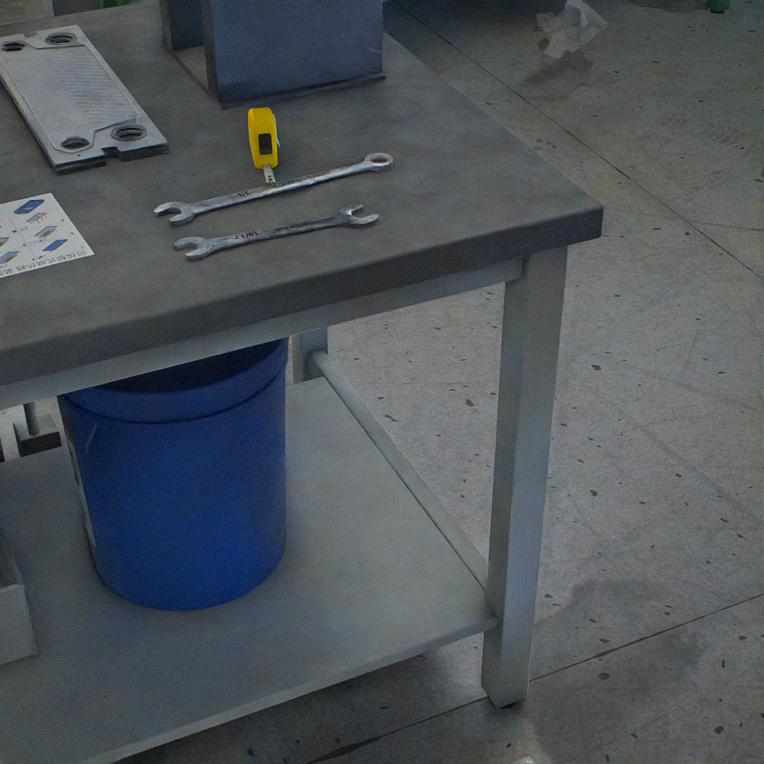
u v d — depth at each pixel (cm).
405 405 251.3
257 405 169.1
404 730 190.0
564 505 228.7
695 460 238.3
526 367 157.7
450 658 200.9
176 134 160.4
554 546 220.5
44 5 417.3
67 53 176.8
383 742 188.3
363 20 168.4
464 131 161.0
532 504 171.1
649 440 242.9
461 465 237.2
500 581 178.8
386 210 145.3
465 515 226.6
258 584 186.9
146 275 134.6
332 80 171.1
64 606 184.3
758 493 231.2
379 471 207.6
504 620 181.4
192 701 170.9
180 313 130.2
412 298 146.2
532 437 164.5
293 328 141.5
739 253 296.1
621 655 201.4
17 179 151.2
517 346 157.0
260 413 170.4
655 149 337.0
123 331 128.6
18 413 249.3
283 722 191.2
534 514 172.3
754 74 374.7
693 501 229.5
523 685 191.1
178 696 171.6
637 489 232.0
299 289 134.8
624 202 314.8
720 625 206.3
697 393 254.4
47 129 158.6
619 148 337.4
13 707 170.1
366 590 186.9
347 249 138.7
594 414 249.1
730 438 243.4
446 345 267.2
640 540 221.7
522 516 171.5
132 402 160.5
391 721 191.3
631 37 396.3
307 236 140.8
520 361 157.3
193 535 175.0
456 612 183.5
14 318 128.3
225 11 160.0
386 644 178.8
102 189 149.2
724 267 291.3
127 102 164.7
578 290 283.7
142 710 169.7
